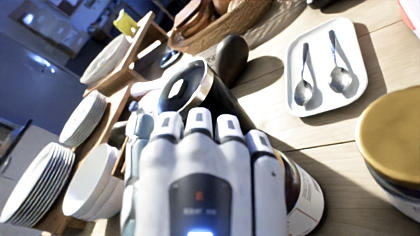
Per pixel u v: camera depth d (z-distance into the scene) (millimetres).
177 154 126
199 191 109
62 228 541
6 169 2097
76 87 3274
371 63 301
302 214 215
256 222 103
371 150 154
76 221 576
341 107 297
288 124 337
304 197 213
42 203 575
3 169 2063
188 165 120
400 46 287
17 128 2291
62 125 3034
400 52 283
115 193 450
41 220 629
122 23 886
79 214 439
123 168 312
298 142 311
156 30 941
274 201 111
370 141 157
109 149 479
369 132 161
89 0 3735
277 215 107
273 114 366
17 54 2860
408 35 288
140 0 4548
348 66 315
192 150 125
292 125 332
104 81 821
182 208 103
